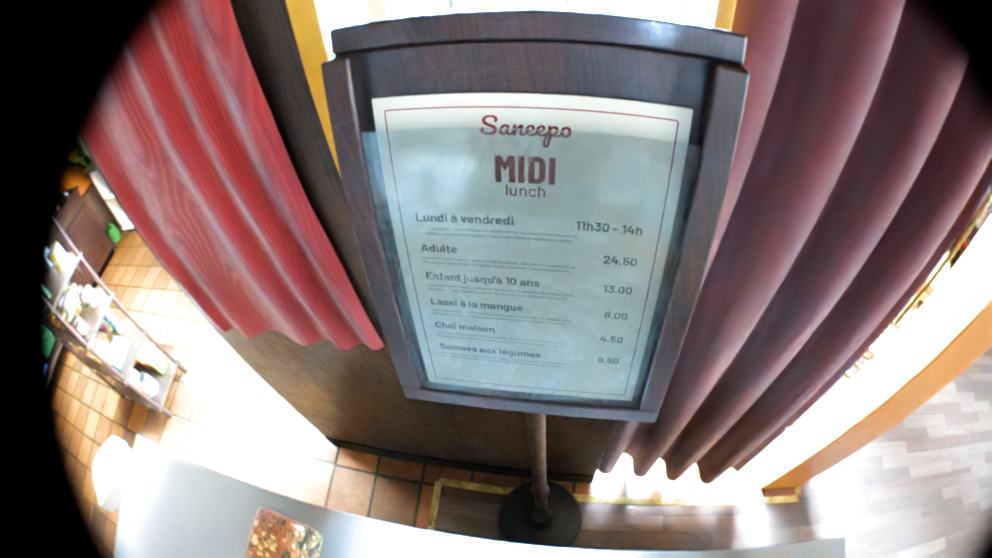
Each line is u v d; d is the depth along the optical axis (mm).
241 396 1927
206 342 2098
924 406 1827
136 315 2213
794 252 610
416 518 1661
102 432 1718
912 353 839
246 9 337
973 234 1957
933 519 1471
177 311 2222
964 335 655
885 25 288
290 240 674
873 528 1518
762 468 1703
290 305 820
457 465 1726
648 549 1587
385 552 797
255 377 1990
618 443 1382
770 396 1115
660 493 1712
